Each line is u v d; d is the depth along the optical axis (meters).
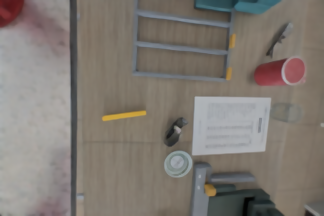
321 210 1.484
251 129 0.482
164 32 0.401
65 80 0.417
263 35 0.447
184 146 0.456
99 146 0.415
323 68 1.393
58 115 0.426
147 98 0.418
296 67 0.371
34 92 0.409
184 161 0.454
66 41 0.404
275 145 0.510
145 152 0.439
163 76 0.399
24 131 0.418
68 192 0.462
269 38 0.451
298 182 1.539
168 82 0.421
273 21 0.446
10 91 0.400
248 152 0.496
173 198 0.476
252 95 0.469
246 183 0.513
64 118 0.430
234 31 0.431
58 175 0.450
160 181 0.460
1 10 0.353
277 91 0.481
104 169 0.427
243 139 0.483
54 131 0.431
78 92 1.086
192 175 0.475
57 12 0.392
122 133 0.421
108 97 0.401
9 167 0.425
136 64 0.388
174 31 0.404
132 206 0.457
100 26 0.374
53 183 0.451
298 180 1.535
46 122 0.424
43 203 0.454
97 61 0.384
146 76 0.409
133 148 0.432
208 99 0.444
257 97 0.473
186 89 0.432
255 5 0.389
